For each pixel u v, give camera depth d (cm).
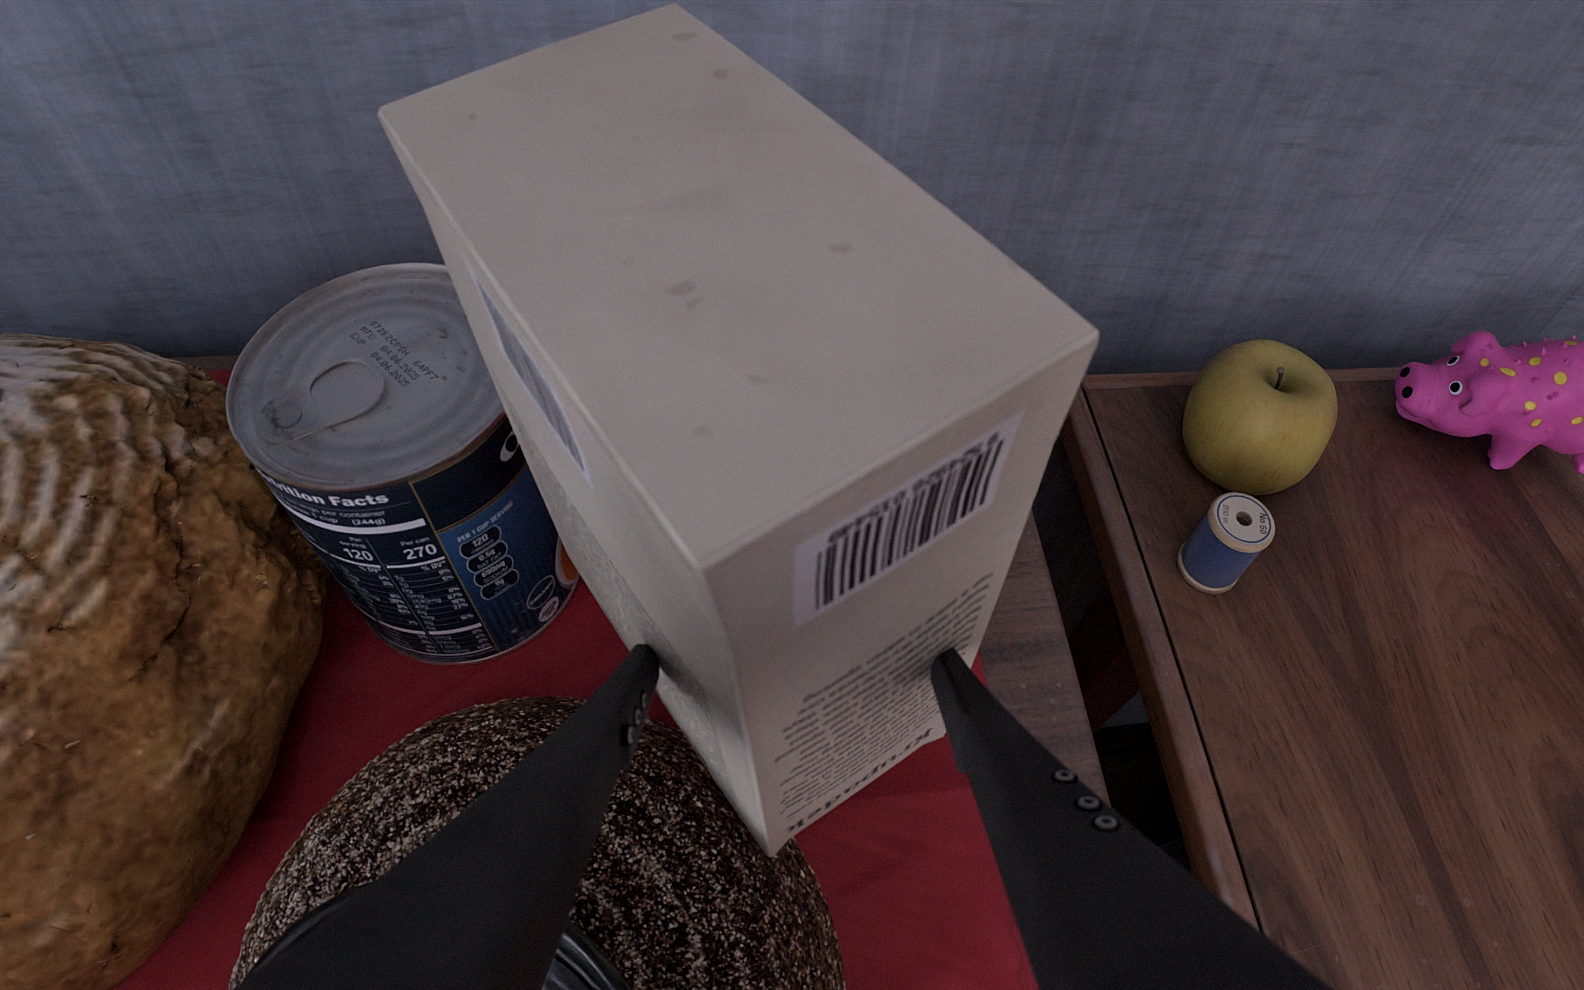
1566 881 31.0
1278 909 30.3
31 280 37.9
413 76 32.9
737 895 21.7
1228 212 42.5
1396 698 35.7
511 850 9.3
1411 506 42.2
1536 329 52.0
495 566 27.7
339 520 23.6
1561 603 39.1
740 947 20.7
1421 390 43.1
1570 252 46.6
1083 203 41.4
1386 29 34.8
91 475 22.7
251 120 33.4
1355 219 43.4
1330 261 45.7
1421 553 40.5
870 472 9.7
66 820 19.2
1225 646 37.0
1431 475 43.6
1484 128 39.2
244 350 25.0
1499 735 34.8
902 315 11.0
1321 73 36.4
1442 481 43.4
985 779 12.3
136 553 22.3
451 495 24.2
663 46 14.9
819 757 16.8
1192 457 41.9
